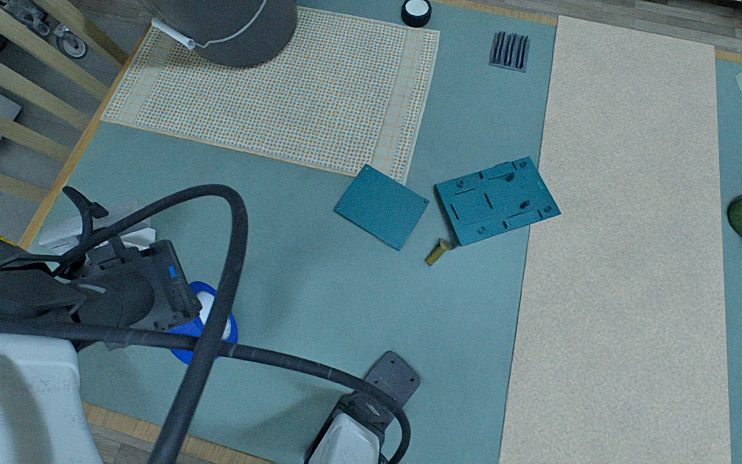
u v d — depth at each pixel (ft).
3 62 5.075
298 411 1.531
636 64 2.086
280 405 1.538
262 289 1.693
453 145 1.933
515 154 1.916
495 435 1.503
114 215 1.016
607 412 1.518
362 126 1.957
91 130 1.964
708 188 1.840
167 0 1.505
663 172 1.869
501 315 1.655
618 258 1.726
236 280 0.384
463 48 2.138
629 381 1.556
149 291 1.032
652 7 5.386
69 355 0.541
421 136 1.951
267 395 1.551
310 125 1.961
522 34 2.171
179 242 1.765
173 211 1.816
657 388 1.547
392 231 1.753
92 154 1.917
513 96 2.031
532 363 1.579
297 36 2.153
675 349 1.597
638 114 1.979
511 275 1.713
